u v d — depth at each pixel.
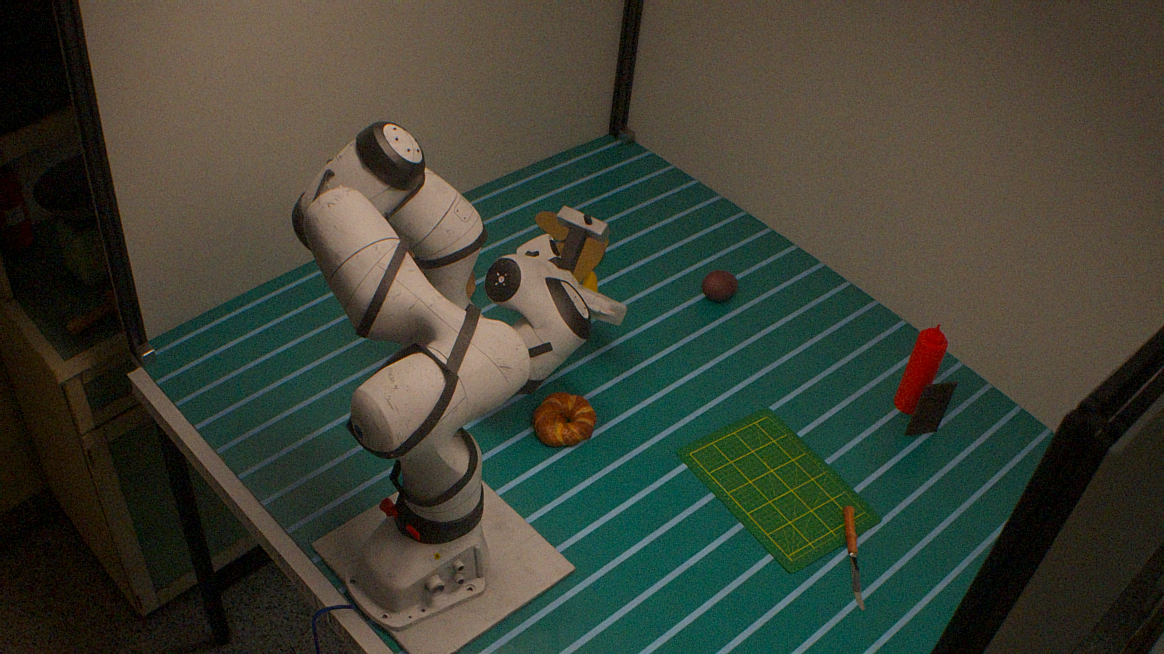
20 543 2.766
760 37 1.968
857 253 2.089
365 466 1.767
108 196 1.628
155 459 2.265
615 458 1.809
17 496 2.688
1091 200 1.620
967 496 1.818
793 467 1.823
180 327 1.945
